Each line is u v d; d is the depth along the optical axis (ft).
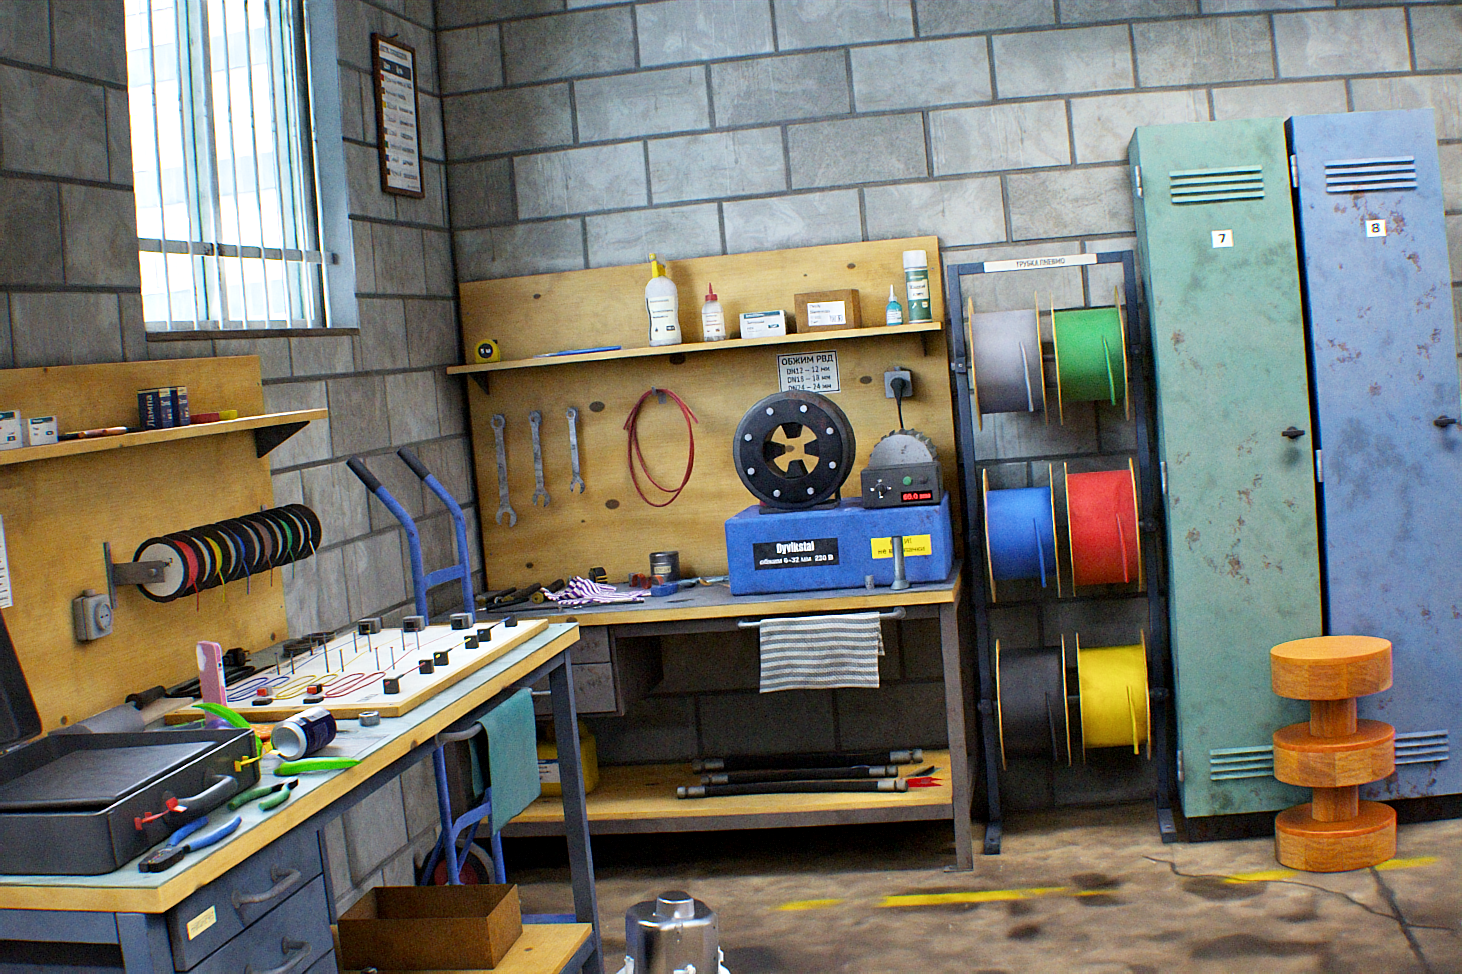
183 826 7.178
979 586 16.267
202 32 12.594
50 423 9.302
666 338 16.794
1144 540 16.009
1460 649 14.612
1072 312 15.756
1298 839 14.086
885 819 15.355
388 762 8.889
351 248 14.952
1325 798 14.214
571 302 17.273
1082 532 15.539
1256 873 14.197
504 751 10.300
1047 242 16.556
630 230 17.202
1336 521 14.712
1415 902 12.902
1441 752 14.713
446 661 10.767
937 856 15.807
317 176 14.671
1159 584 16.642
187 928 6.738
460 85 17.361
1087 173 16.420
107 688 10.306
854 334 16.252
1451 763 14.704
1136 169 14.717
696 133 17.022
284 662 11.419
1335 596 14.767
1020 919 13.804
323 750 8.780
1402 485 14.586
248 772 8.030
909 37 16.592
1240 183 14.603
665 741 17.589
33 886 6.564
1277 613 14.866
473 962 11.732
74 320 10.382
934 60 16.567
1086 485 15.709
